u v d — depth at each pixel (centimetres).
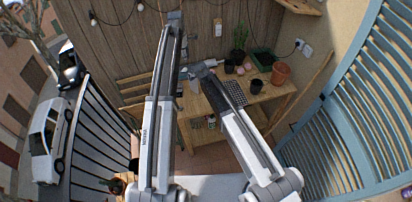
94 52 92.9
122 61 107.1
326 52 76.6
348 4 47.8
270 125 155.1
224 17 100.2
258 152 40.6
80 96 92.1
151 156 36.5
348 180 62.0
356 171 61.2
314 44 84.9
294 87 110.2
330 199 75.1
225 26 106.4
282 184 35.0
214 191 50.9
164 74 48.2
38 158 368.5
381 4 25.8
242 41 120.6
